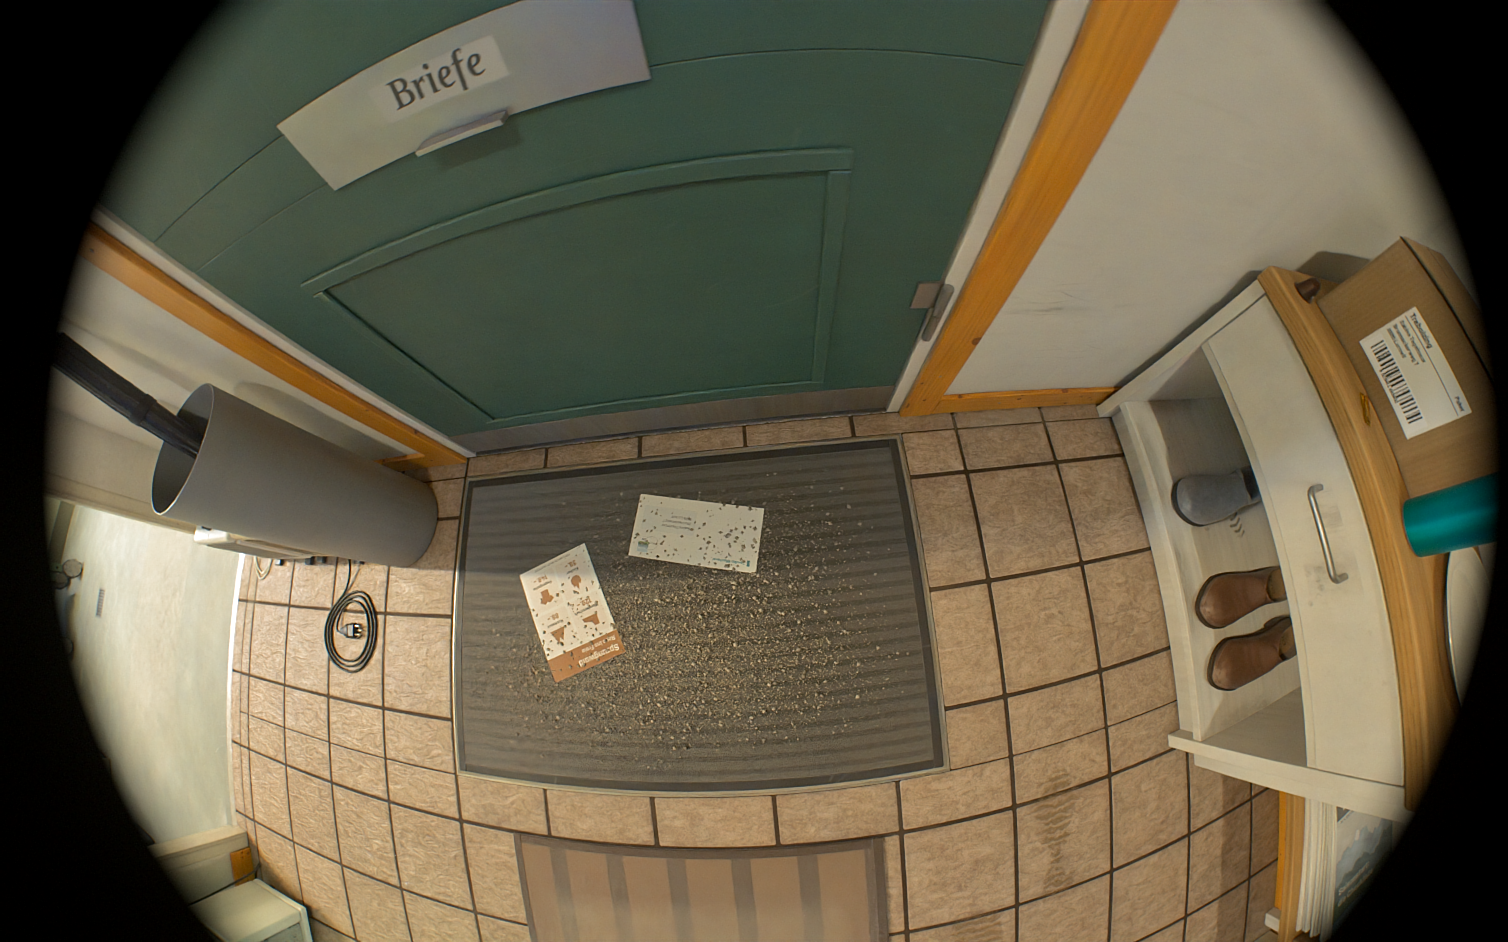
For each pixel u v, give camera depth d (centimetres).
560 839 54.5
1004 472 72.9
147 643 63.0
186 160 13.2
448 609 68.3
